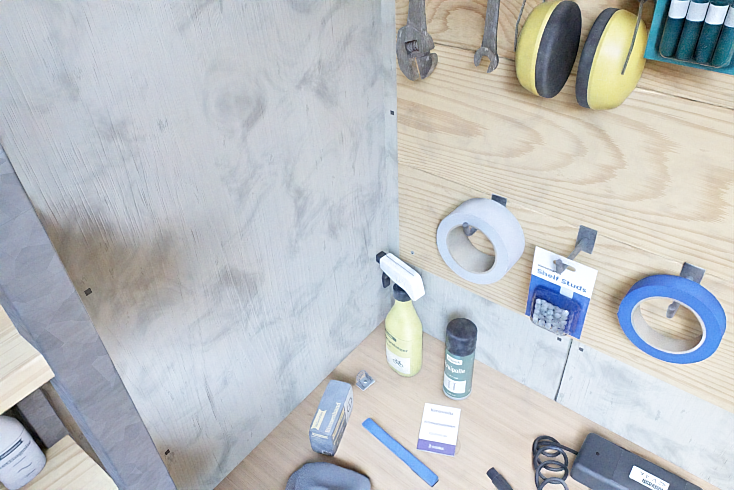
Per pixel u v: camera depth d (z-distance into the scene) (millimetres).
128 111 570
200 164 665
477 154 816
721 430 826
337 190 895
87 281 605
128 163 591
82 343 272
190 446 845
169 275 691
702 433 850
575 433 966
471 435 974
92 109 540
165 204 647
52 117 514
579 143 708
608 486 858
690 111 608
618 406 929
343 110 834
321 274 948
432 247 981
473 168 834
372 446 969
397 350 1034
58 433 614
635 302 706
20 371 255
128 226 619
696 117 608
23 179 514
